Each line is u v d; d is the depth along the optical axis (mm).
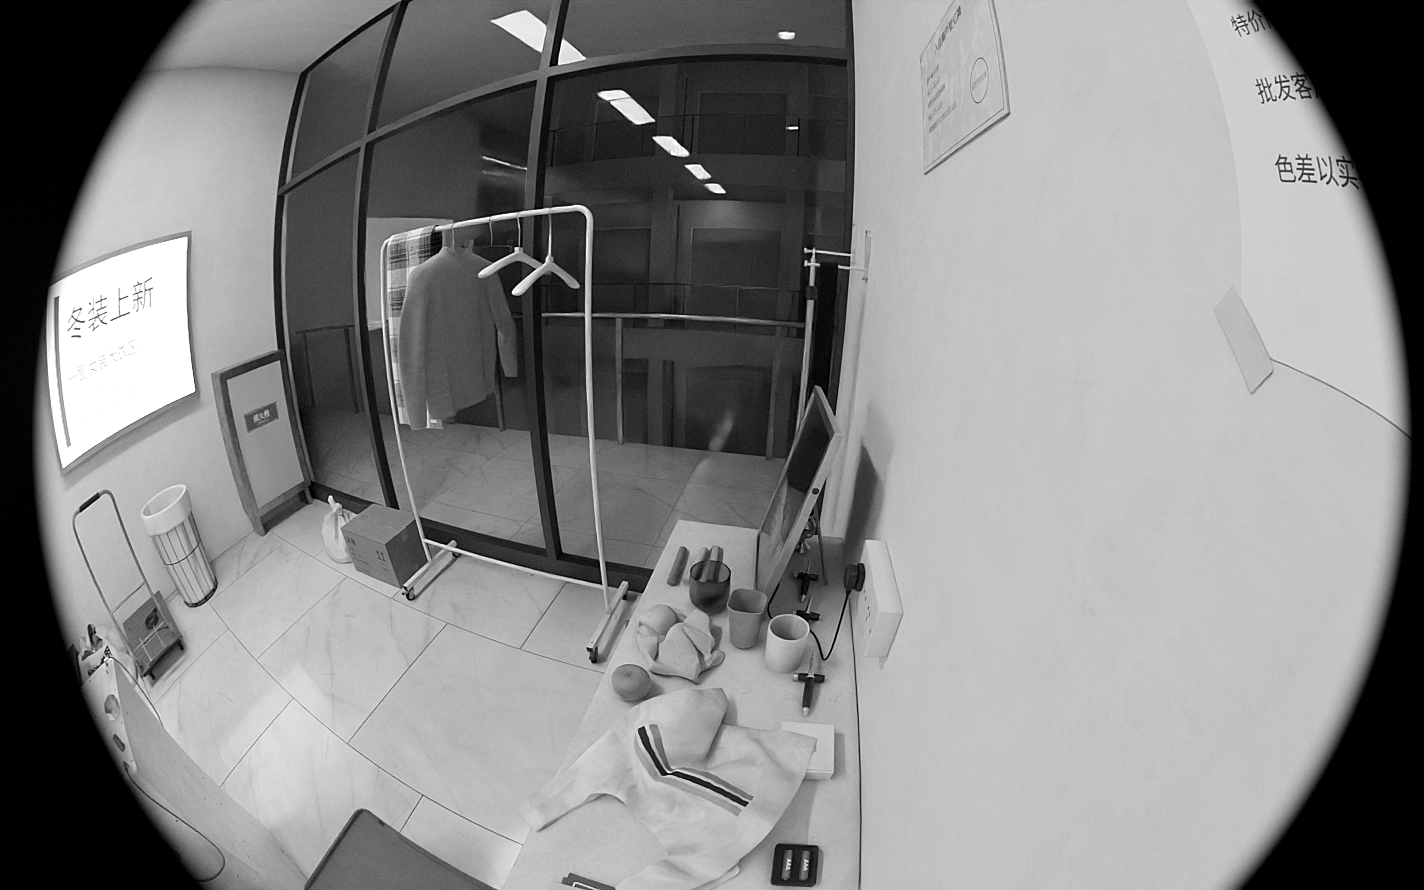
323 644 1306
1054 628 201
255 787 501
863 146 1096
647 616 772
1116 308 169
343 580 1735
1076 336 212
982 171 334
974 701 274
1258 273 62
